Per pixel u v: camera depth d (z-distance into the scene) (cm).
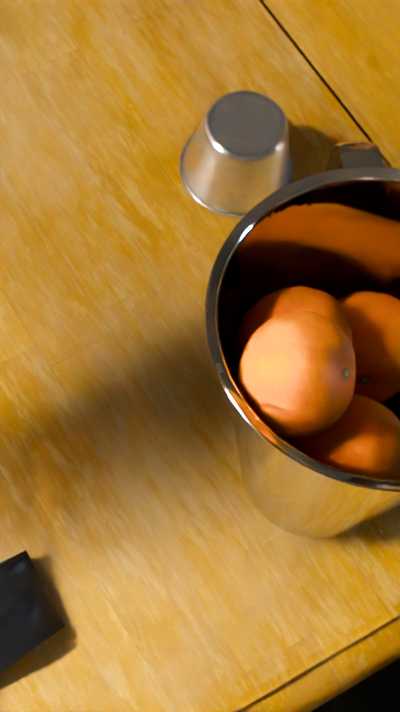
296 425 65.5
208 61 95.2
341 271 75.2
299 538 82.4
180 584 81.3
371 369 73.4
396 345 72.9
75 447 84.5
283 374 64.3
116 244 89.8
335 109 93.8
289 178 91.5
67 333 87.4
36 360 86.7
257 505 81.4
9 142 92.7
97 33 96.0
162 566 81.7
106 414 85.3
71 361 86.7
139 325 87.6
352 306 73.8
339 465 68.0
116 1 97.1
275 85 94.5
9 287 88.6
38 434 84.8
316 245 73.1
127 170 91.9
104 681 79.2
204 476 83.8
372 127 93.2
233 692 78.9
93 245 89.8
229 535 82.4
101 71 94.9
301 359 64.0
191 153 90.0
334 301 70.7
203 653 79.8
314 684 79.7
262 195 89.5
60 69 94.9
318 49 95.6
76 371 86.4
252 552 82.1
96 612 80.7
